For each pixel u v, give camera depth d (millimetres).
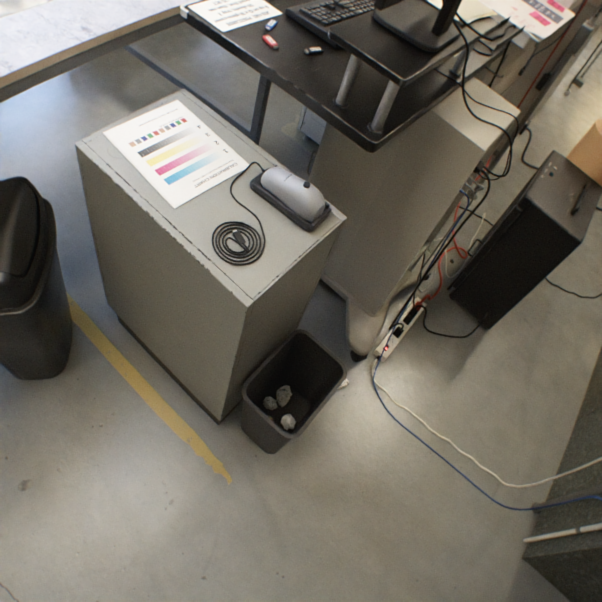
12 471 1293
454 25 963
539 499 1649
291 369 1587
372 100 1026
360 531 1454
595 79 3895
